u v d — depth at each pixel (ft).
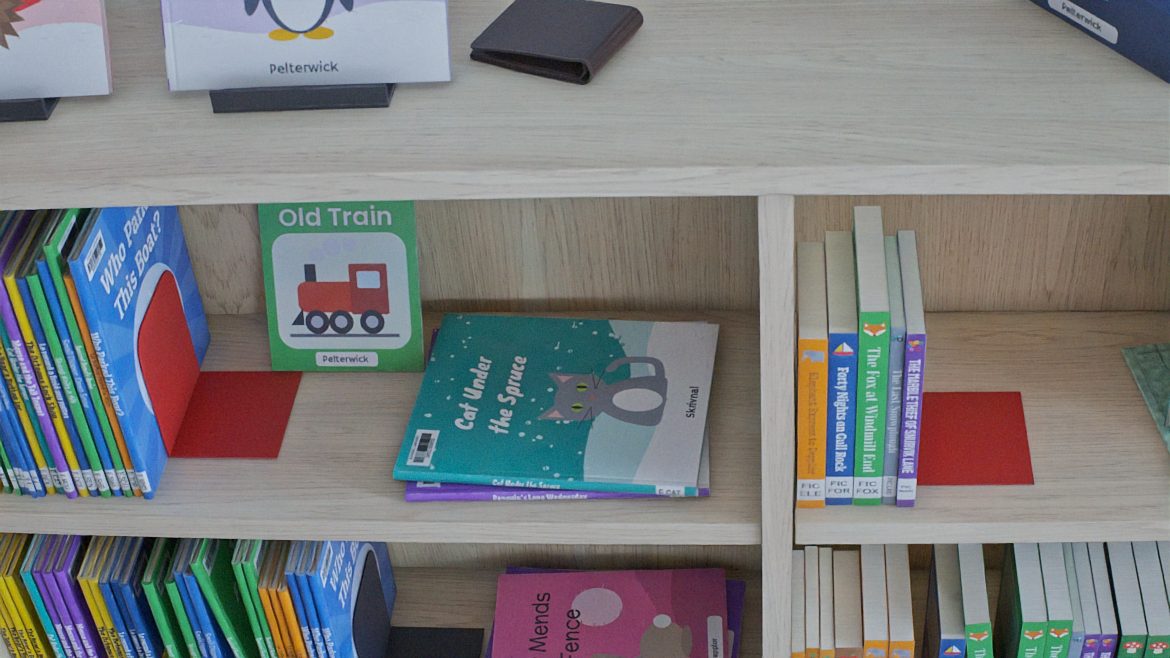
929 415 5.146
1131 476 4.900
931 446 5.045
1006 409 5.140
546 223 5.430
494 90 4.375
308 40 4.378
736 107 4.238
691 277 5.523
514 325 5.505
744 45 4.461
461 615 6.295
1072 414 5.116
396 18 4.338
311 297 5.423
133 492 5.127
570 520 4.931
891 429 4.710
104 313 4.733
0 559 5.473
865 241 4.680
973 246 5.359
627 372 5.297
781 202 4.144
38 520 5.100
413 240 5.332
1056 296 5.458
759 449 5.097
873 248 4.654
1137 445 4.994
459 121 4.276
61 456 5.023
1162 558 5.407
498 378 5.317
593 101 4.302
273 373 5.496
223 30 4.389
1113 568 5.394
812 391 4.627
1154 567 5.381
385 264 5.365
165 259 5.230
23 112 4.431
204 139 4.306
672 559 6.362
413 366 5.457
